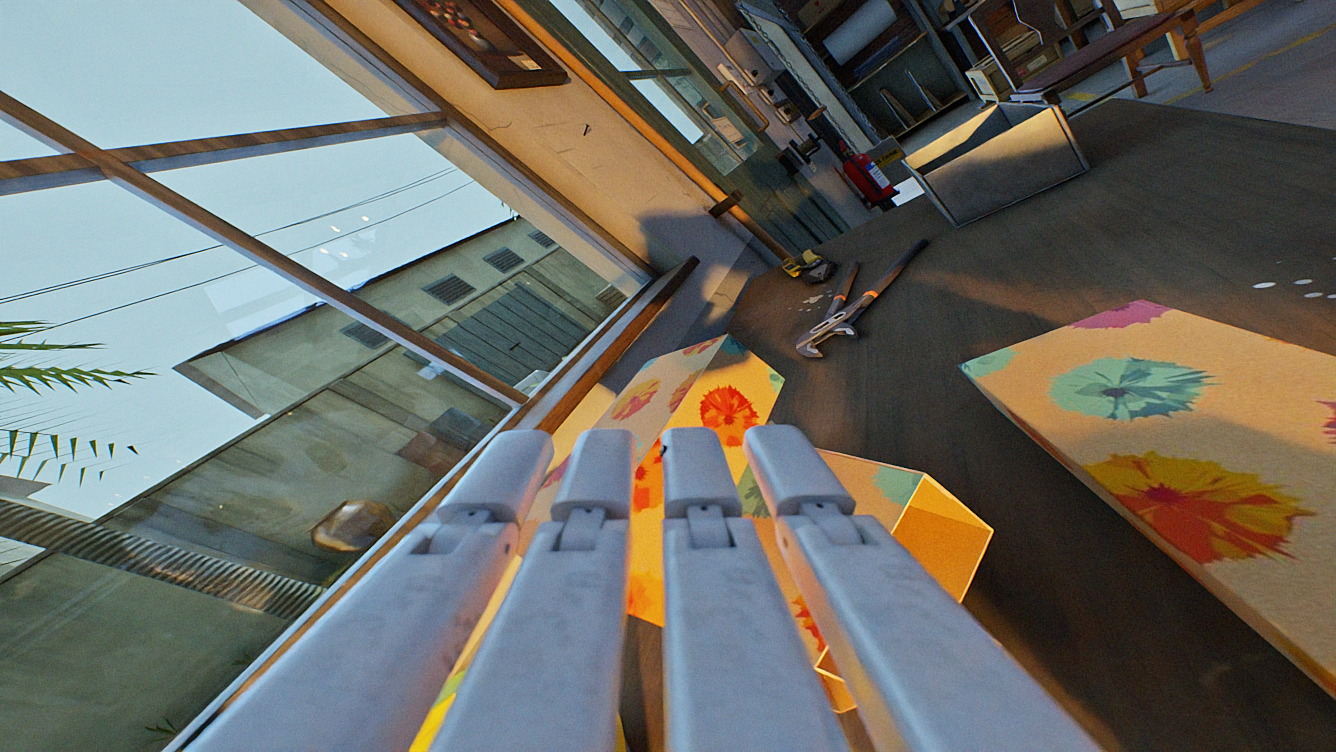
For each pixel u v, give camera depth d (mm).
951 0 3495
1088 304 246
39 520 2713
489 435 477
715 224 934
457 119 650
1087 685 128
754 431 88
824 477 70
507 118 648
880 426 274
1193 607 127
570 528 60
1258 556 98
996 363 196
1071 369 169
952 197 409
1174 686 118
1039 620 147
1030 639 145
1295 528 98
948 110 4323
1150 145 335
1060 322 248
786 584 123
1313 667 91
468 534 57
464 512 66
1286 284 185
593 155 735
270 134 461
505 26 707
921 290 379
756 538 56
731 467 177
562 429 445
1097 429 144
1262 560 97
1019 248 335
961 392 253
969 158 379
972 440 222
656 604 135
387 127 568
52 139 344
